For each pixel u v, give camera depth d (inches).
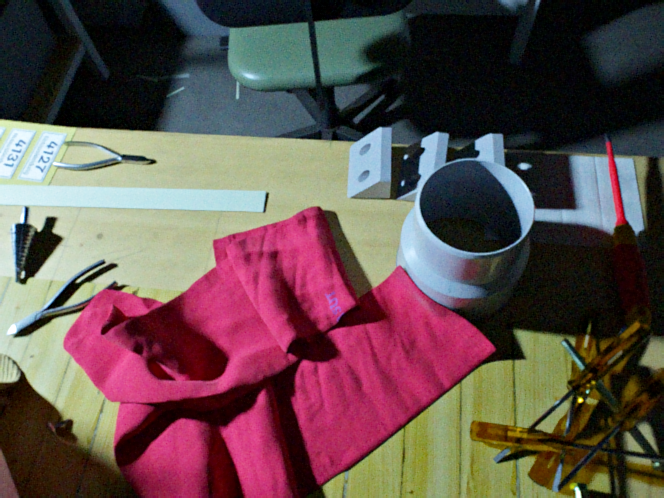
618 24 76.38
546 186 26.02
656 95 70.17
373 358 22.61
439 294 21.55
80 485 21.18
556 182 26.09
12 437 22.22
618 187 24.61
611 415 21.11
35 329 24.36
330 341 23.07
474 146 26.31
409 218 22.86
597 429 20.83
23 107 65.23
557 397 21.47
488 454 20.69
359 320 23.41
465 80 73.57
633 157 26.48
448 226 25.43
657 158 26.36
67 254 26.15
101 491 21.03
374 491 20.37
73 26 69.84
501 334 22.80
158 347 21.72
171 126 73.39
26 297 25.13
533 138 68.39
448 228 25.38
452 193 22.94
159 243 26.08
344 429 21.39
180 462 20.55
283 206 26.56
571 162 26.55
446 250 19.38
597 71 72.70
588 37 75.64
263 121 72.69
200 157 28.30
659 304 23.01
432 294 21.87
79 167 28.22
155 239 26.20
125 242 26.24
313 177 27.23
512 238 23.82
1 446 22.08
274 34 50.78
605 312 23.01
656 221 24.81
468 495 20.09
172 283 25.05
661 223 24.74
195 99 75.35
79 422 22.31
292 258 24.93
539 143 67.97
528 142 68.16
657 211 25.04
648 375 21.71
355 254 25.09
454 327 22.63
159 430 21.41
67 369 23.40
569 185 25.96
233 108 74.11
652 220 24.84
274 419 21.24
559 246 24.57
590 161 26.50
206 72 77.59
